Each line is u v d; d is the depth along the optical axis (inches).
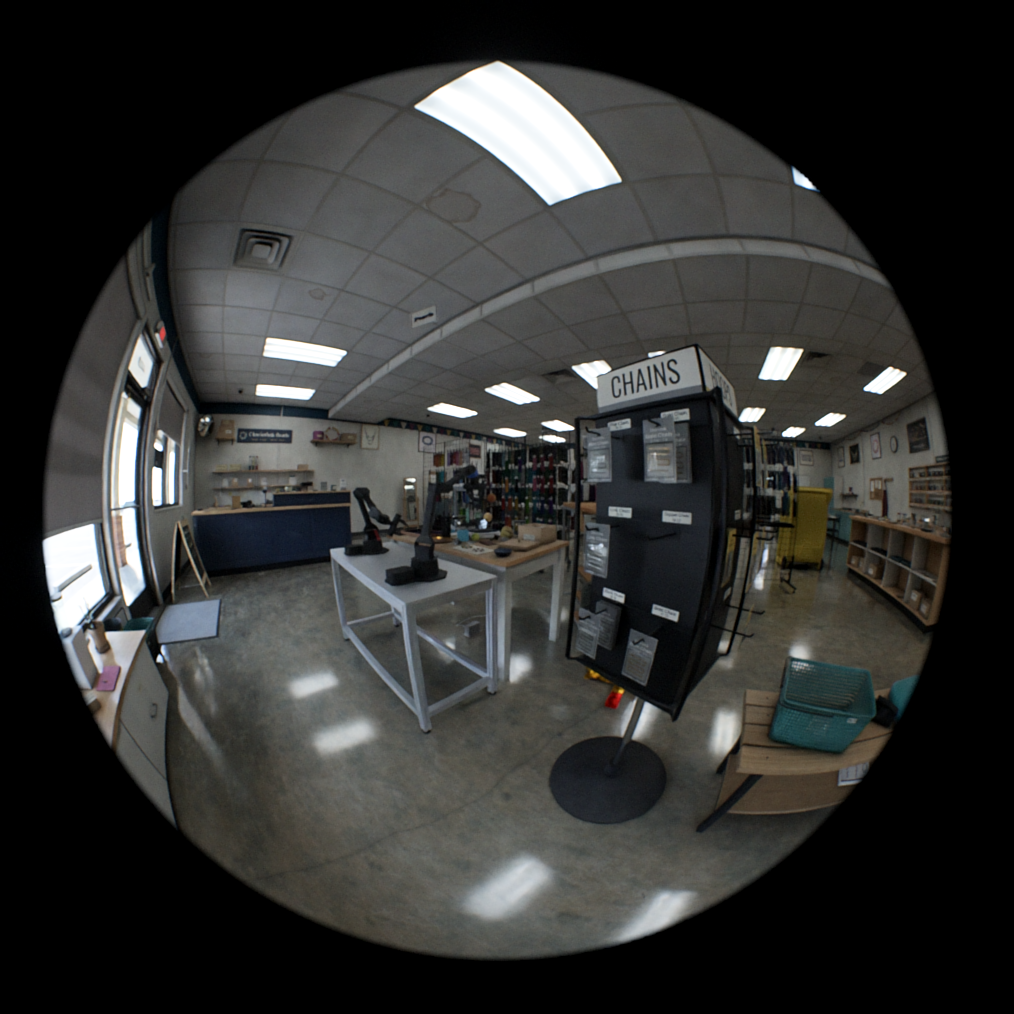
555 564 73.00
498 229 51.15
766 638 51.99
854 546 67.18
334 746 30.68
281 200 20.34
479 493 63.34
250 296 52.71
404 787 25.64
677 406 17.51
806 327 41.09
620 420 22.57
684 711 37.61
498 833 18.58
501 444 405.95
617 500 23.58
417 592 40.62
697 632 16.58
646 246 48.24
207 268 26.72
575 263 63.98
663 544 19.50
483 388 195.02
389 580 43.82
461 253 61.51
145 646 16.53
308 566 137.82
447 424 309.83
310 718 35.65
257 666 45.46
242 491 161.19
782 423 171.12
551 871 11.33
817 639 38.66
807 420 139.42
